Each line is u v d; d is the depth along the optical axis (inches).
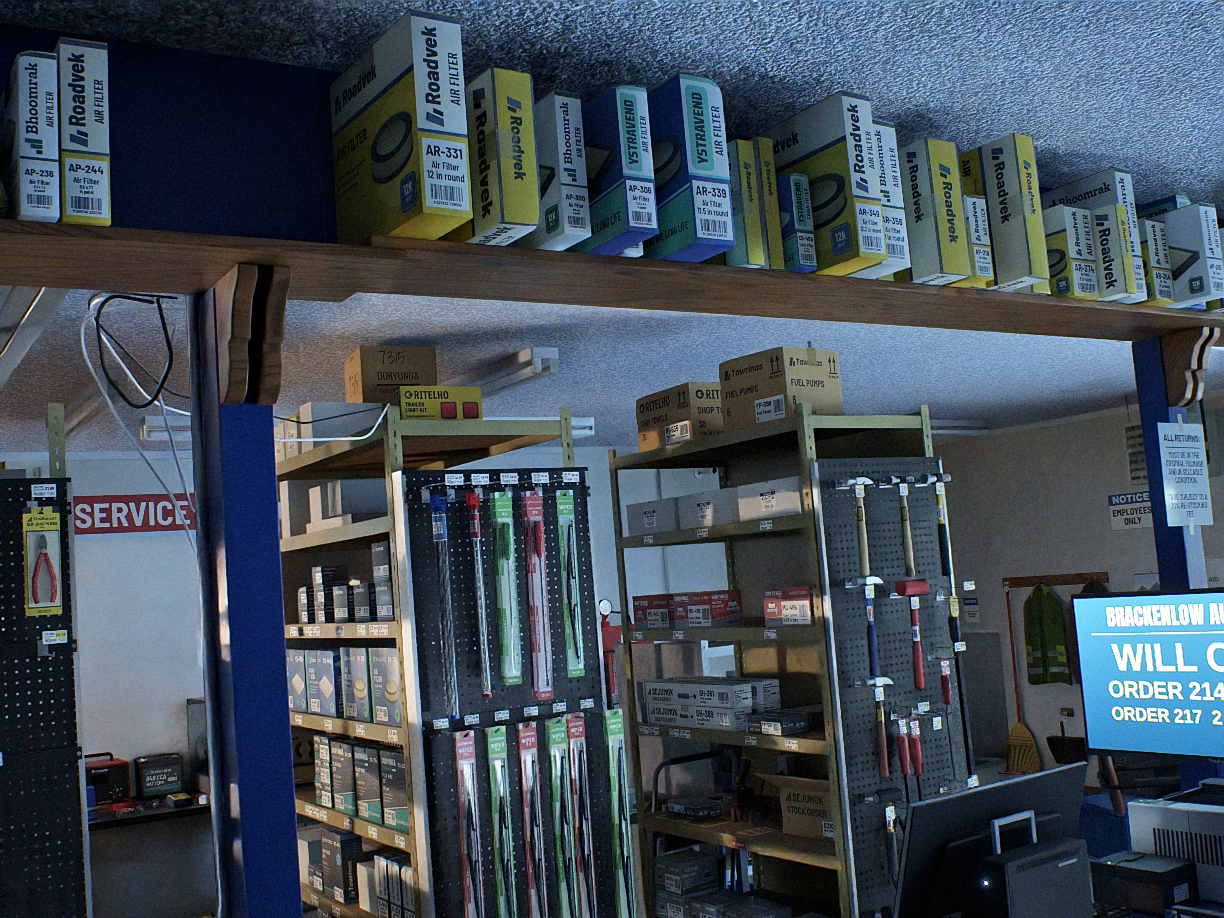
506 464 320.69
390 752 142.06
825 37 85.24
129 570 267.52
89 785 246.80
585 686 145.37
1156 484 132.77
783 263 93.17
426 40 73.75
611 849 144.45
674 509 191.26
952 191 99.89
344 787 154.06
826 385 179.89
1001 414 335.44
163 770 256.38
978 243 101.18
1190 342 129.23
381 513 154.88
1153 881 108.14
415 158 72.87
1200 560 131.29
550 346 189.51
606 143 81.35
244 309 75.18
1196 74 96.60
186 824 266.98
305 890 165.60
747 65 89.12
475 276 84.96
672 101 85.39
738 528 177.23
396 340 175.88
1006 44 88.49
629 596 335.72
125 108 76.36
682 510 189.46
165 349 169.08
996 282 104.71
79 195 66.08
